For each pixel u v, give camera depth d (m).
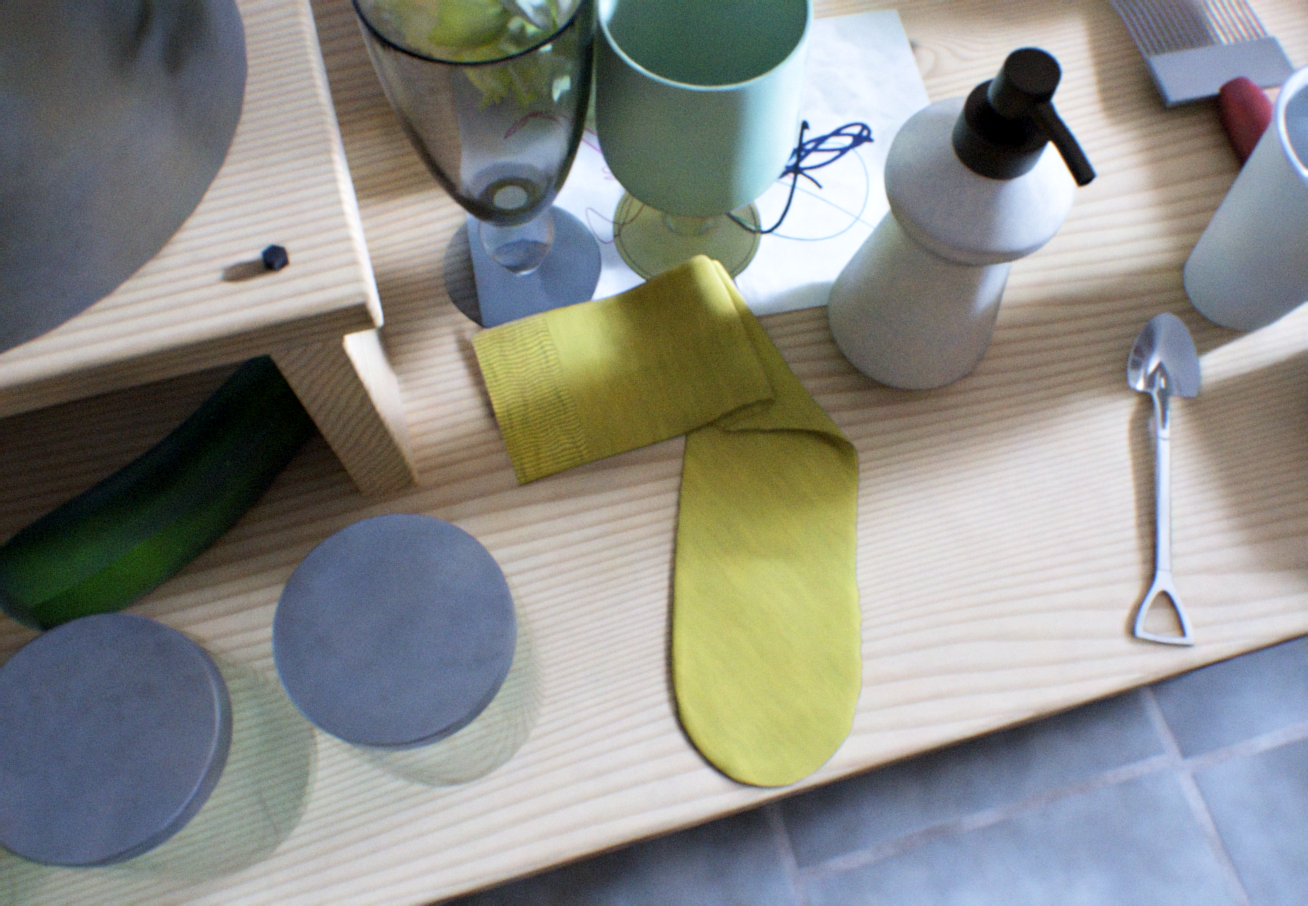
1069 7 0.584
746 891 1.141
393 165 0.535
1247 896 1.152
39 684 0.332
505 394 0.488
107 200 0.301
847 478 0.476
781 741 0.434
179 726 0.328
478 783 0.427
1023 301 0.515
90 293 0.318
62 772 0.323
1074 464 0.484
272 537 0.463
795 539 0.465
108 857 0.314
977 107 0.364
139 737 0.327
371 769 0.428
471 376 0.493
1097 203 0.537
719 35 0.459
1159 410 0.489
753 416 0.484
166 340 0.324
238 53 0.347
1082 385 0.499
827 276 0.516
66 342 0.323
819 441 0.483
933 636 0.454
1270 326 0.513
